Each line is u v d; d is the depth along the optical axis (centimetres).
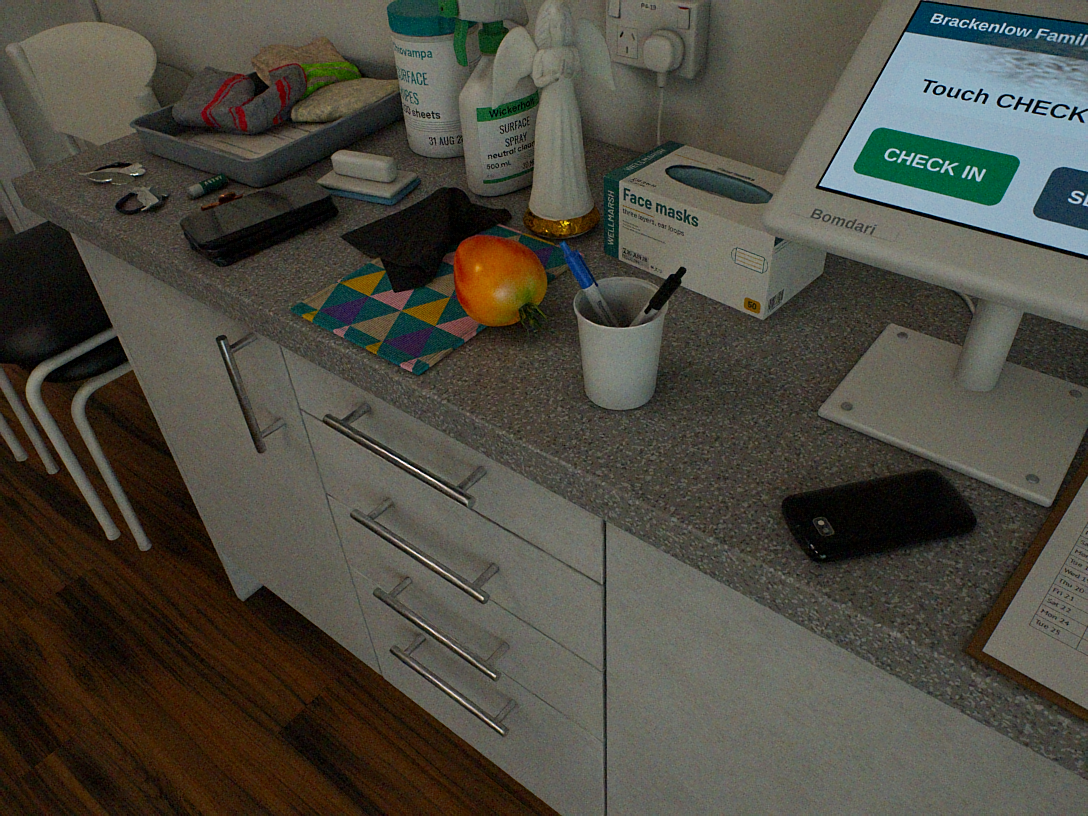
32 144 277.3
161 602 167.9
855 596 53.4
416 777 138.5
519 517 80.3
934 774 62.3
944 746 59.9
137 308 115.0
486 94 90.3
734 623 67.8
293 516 120.8
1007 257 50.1
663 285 61.3
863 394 67.0
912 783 64.5
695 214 75.9
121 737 146.2
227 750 143.5
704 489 61.0
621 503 61.7
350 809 135.0
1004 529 57.0
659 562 69.8
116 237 95.2
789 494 60.3
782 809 78.8
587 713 94.4
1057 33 54.0
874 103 57.0
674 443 64.8
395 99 114.0
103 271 115.6
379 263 86.5
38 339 144.8
